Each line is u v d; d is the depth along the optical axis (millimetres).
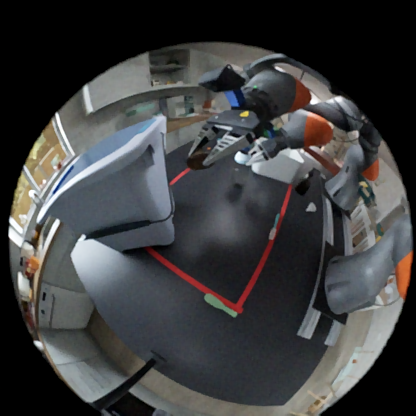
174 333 296
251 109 121
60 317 372
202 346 281
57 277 401
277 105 102
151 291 346
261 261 386
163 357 257
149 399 394
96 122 384
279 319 307
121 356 733
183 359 259
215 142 751
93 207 156
